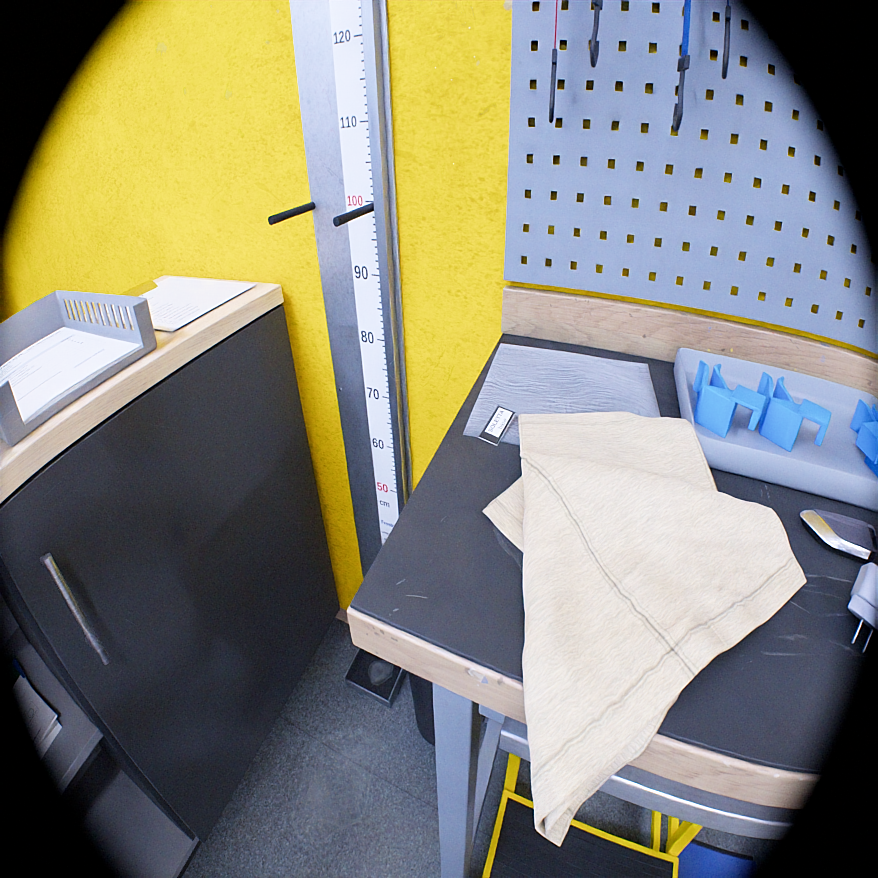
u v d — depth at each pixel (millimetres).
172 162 829
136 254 1002
